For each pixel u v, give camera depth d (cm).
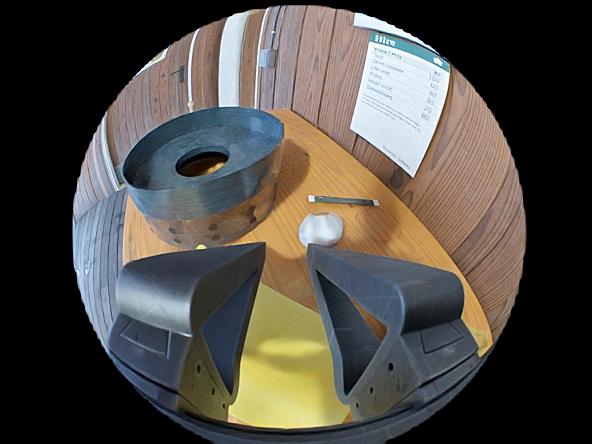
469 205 22.6
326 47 32.9
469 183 21.4
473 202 21.7
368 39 22.9
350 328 6.8
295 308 12.7
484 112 12.6
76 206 104.9
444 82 16.3
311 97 46.6
